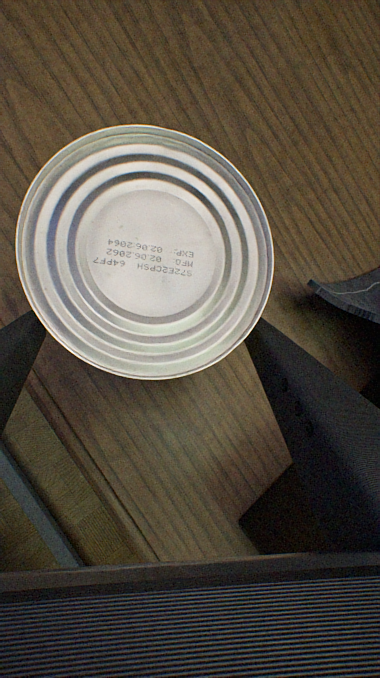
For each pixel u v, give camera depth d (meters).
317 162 0.230
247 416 0.207
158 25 0.213
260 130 0.223
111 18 0.207
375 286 0.224
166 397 0.197
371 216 0.236
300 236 0.223
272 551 0.161
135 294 0.098
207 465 0.199
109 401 0.191
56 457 0.813
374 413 0.071
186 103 0.213
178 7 0.217
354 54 0.242
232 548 0.199
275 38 0.230
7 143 0.189
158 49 0.212
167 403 0.197
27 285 0.092
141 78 0.208
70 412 0.186
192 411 0.200
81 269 0.095
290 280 0.219
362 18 0.246
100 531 0.821
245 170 0.218
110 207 0.099
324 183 0.230
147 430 0.194
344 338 0.225
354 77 0.241
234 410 0.205
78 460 0.186
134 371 0.096
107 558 0.820
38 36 0.197
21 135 0.191
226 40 0.222
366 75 0.243
